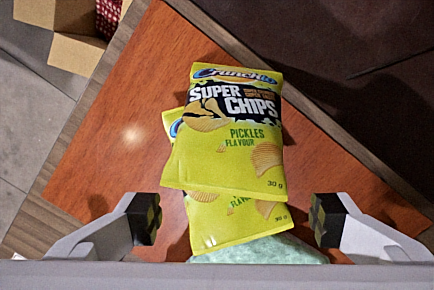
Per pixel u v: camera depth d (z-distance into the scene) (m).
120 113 0.322
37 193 0.376
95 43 0.763
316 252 0.355
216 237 0.246
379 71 0.539
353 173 0.330
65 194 0.370
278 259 0.312
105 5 0.801
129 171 0.350
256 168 0.207
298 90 0.304
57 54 0.702
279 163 0.215
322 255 0.359
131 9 0.283
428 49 0.514
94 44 0.734
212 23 0.283
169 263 0.066
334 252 0.375
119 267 0.064
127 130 0.329
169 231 0.380
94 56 0.704
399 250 0.076
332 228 0.098
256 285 0.058
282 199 0.205
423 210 0.346
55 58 0.704
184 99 0.311
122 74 0.305
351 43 0.524
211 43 0.287
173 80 0.304
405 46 0.520
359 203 0.345
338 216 0.095
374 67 0.532
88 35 0.856
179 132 0.224
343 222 0.096
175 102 0.313
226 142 0.212
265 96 0.250
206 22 0.283
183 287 0.058
